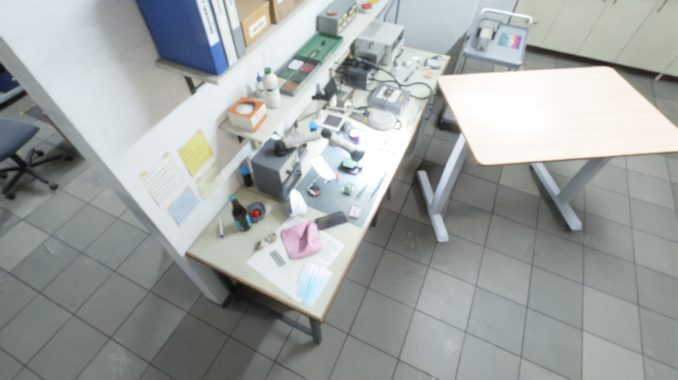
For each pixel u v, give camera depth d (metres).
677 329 2.109
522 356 2.013
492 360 1.999
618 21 3.529
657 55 3.591
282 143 1.581
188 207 1.494
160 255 2.427
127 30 0.969
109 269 2.360
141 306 2.198
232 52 1.049
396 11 3.081
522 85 2.073
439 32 3.161
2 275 2.332
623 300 2.223
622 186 2.826
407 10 3.143
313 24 1.959
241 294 2.096
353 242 1.616
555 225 2.586
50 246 2.473
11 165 2.973
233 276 1.509
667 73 3.667
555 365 1.983
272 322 2.136
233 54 1.056
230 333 2.094
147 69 1.071
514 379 1.937
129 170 1.143
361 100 2.301
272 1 1.171
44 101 0.889
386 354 2.019
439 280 2.310
